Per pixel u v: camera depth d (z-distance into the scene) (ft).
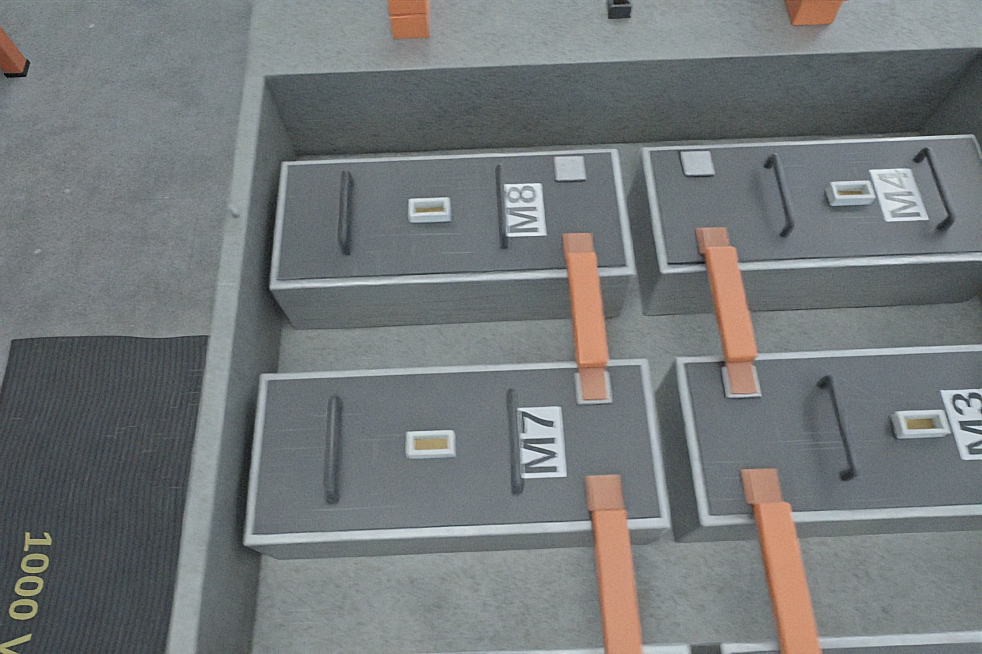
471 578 2.150
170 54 5.975
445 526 1.900
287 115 2.607
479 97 2.561
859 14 2.503
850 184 2.292
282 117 2.615
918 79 2.565
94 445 4.563
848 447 1.899
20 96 5.805
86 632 4.100
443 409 2.034
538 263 2.229
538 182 2.357
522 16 2.520
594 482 1.918
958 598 2.108
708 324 2.490
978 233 2.253
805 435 1.988
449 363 2.442
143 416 4.639
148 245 5.195
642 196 2.436
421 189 2.352
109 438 4.581
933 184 2.333
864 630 2.075
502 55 2.445
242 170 2.257
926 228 2.264
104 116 5.705
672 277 2.253
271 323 2.390
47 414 4.654
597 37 2.474
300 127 2.667
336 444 1.995
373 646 2.075
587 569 2.156
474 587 2.139
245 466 2.079
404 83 2.485
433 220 2.290
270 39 2.490
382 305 2.351
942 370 2.063
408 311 2.399
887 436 1.984
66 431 4.604
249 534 1.909
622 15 2.495
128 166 5.495
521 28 2.496
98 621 4.124
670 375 2.161
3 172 5.487
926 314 2.495
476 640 2.078
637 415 2.019
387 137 2.737
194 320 4.937
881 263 2.231
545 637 2.079
